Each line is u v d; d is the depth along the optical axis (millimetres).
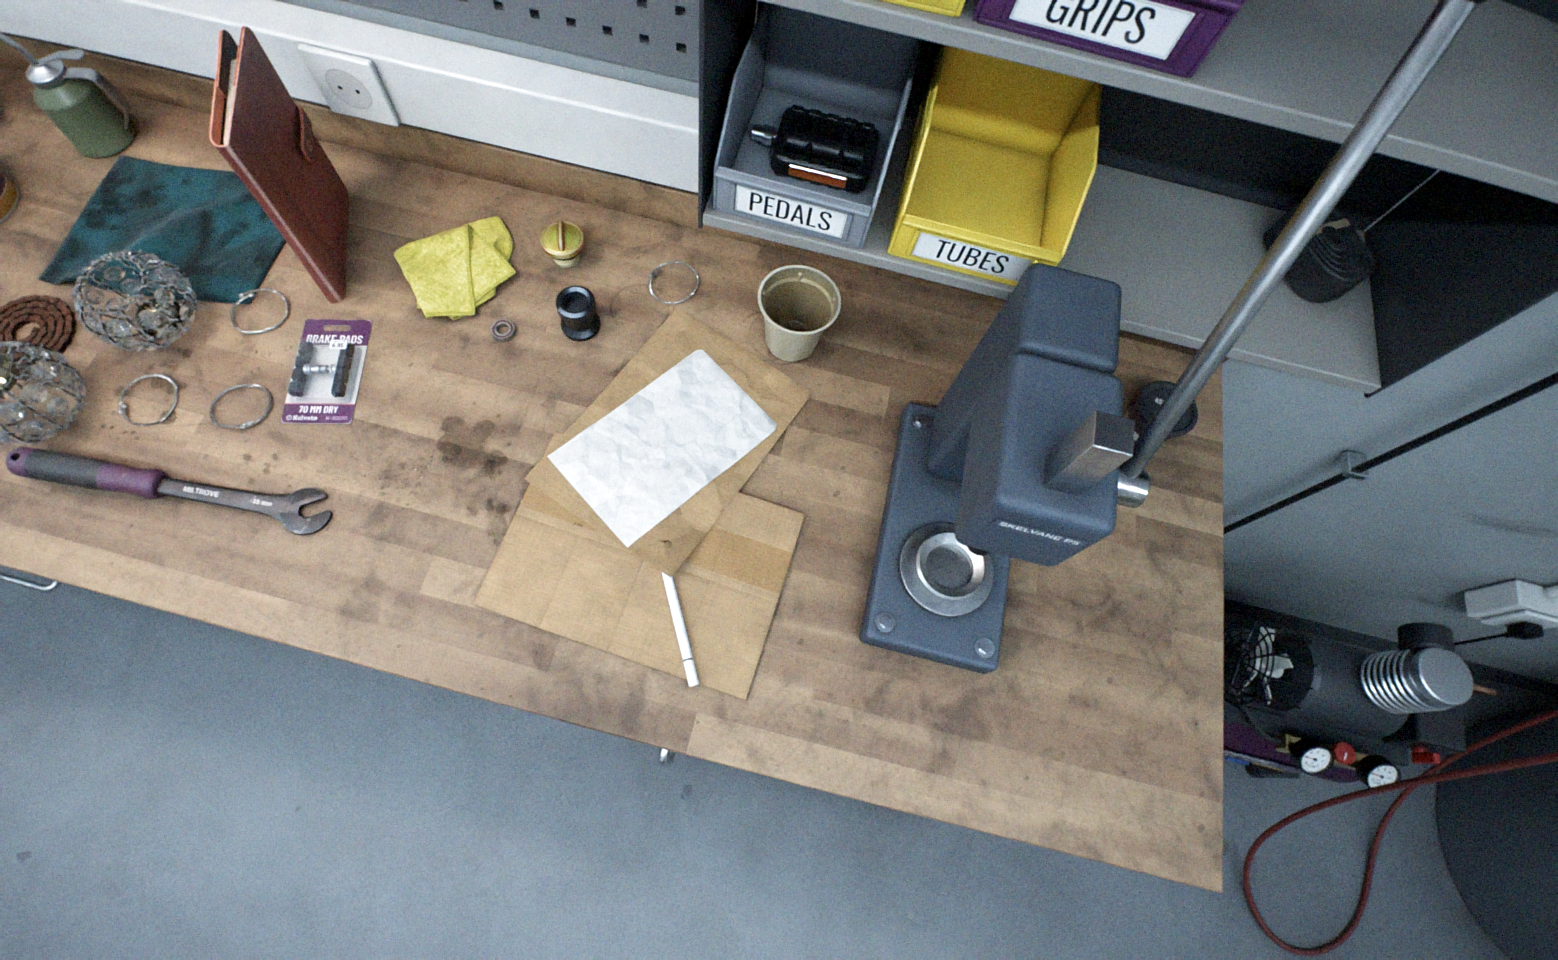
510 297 885
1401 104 367
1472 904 1521
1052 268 581
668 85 773
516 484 798
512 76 765
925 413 826
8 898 1361
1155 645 780
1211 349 476
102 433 786
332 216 863
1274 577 1512
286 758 1489
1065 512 503
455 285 869
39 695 1498
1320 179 403
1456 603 1414
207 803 1448
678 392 850
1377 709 1192
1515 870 1419
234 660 1552
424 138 905
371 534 766
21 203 888
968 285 650
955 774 718
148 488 739
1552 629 1413
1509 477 1019
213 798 1452
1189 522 837
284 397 816
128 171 914
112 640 1549
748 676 735
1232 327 462
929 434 816
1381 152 446
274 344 840
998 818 705
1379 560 1334
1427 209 633
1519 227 539
